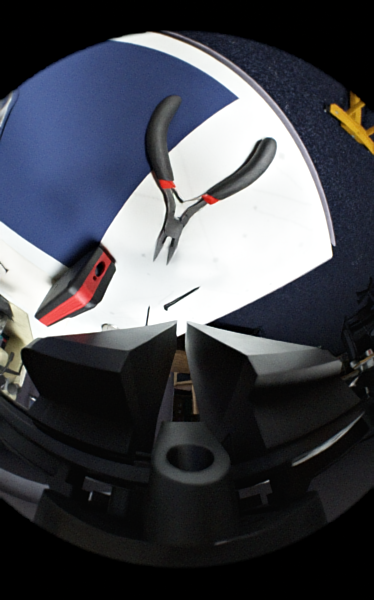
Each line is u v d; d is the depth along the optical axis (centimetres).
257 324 167.3
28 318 25.3
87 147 5.8
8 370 23.2
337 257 88.0
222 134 5.7
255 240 11.2
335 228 70.8
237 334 5.2
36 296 18.2
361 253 77.3
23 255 12.3
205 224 10.6
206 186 8.5
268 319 159.1
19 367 37.6
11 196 6.7
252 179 6.9
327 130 23.9
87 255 11.2
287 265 12.7
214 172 7.7
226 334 5.2
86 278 9.8
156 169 7.0
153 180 8.3
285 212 9.0
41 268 14.0
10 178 5.3
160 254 12.9
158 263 13.6
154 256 12.6
